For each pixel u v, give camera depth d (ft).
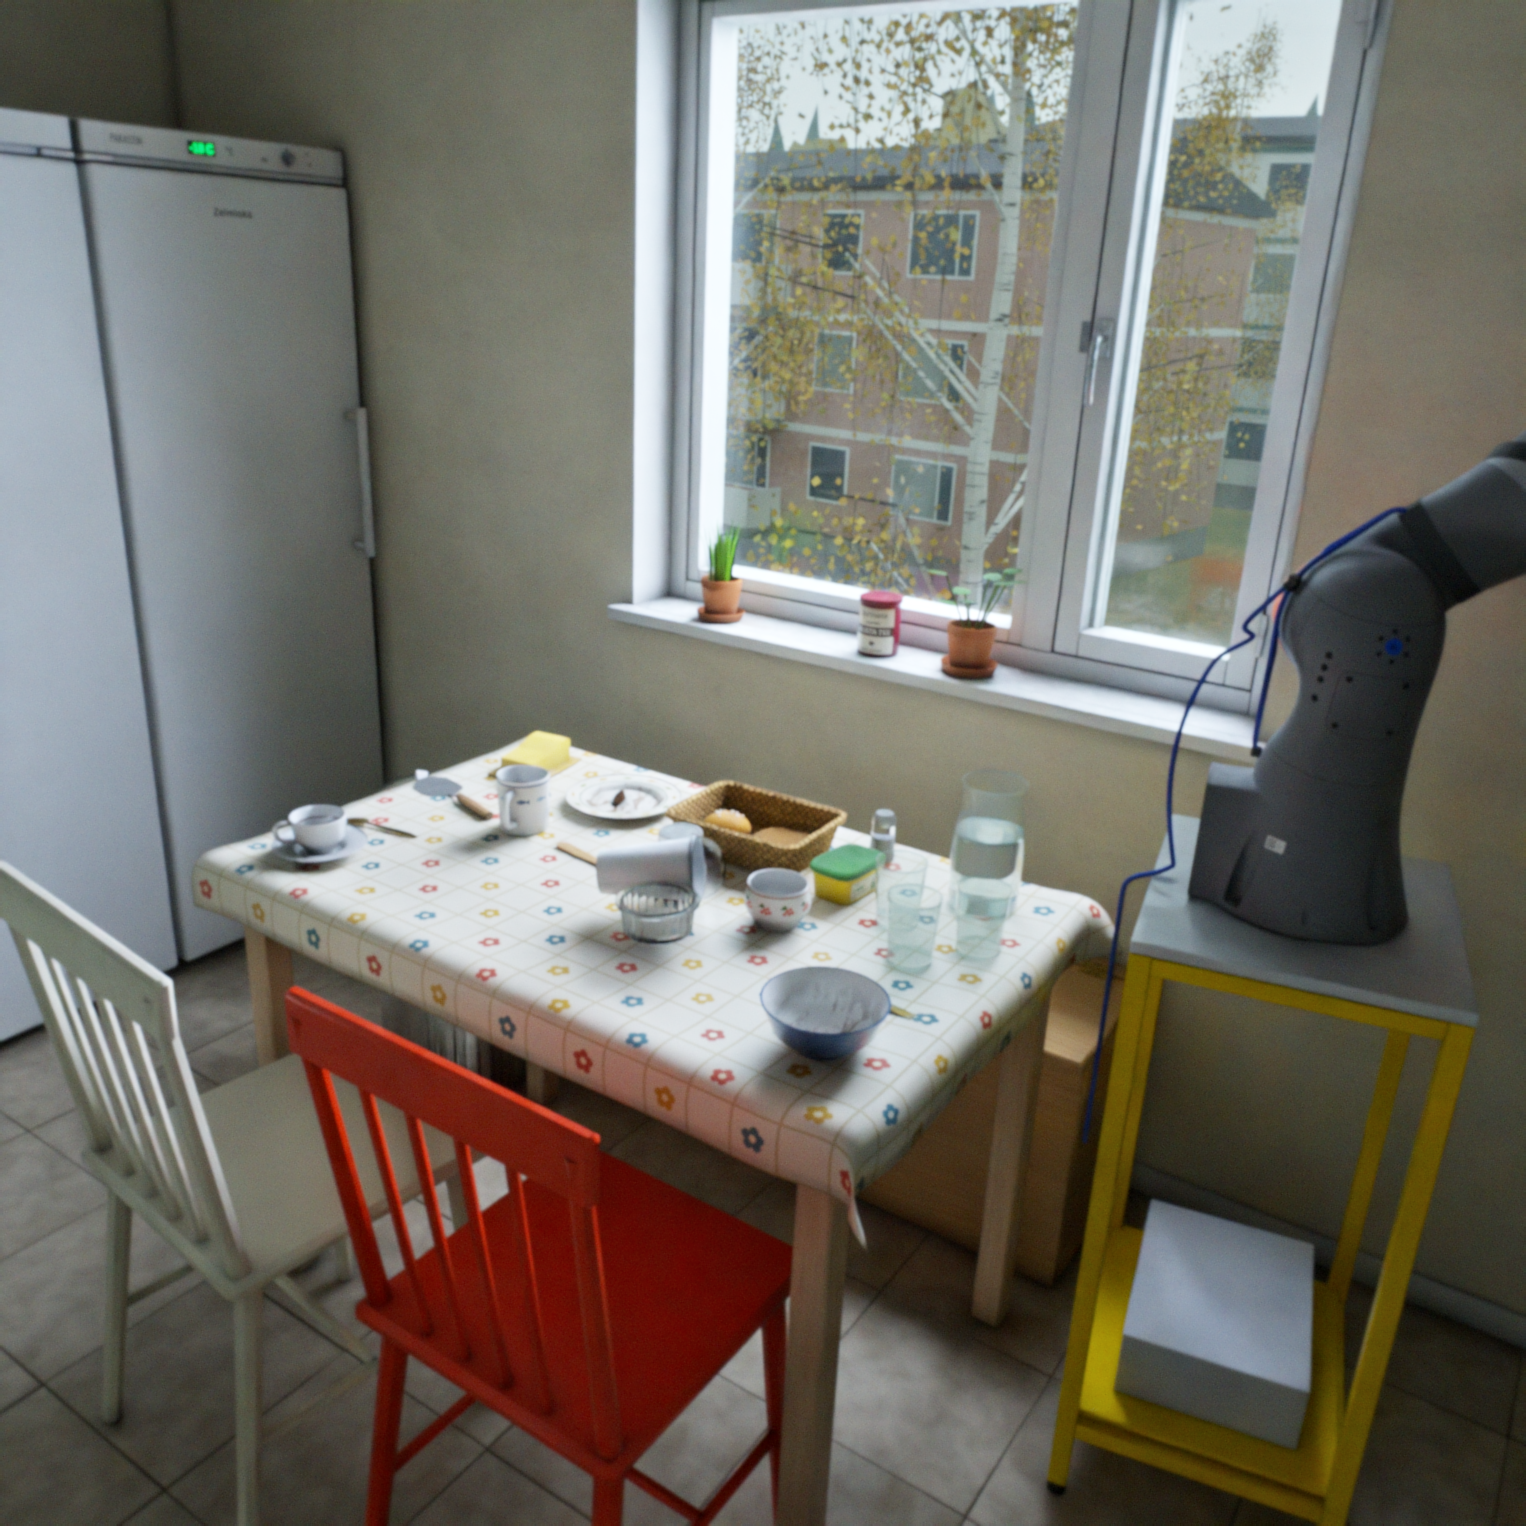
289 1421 5.364
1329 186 6.358
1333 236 6.448
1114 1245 6.806
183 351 8.667
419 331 9.475
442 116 8.826
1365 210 5.953
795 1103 4.539
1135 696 7.495
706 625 8.580
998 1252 6.716
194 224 8.533
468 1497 5.804
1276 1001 4.842
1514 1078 6.591
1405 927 5.193
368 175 9.350
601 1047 4.907
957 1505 5.873
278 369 9.286
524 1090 8.685
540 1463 5.983
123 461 8.518
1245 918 5.168
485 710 10.153
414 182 9.123
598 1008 5.072
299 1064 6.299
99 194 7.991
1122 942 7.615
